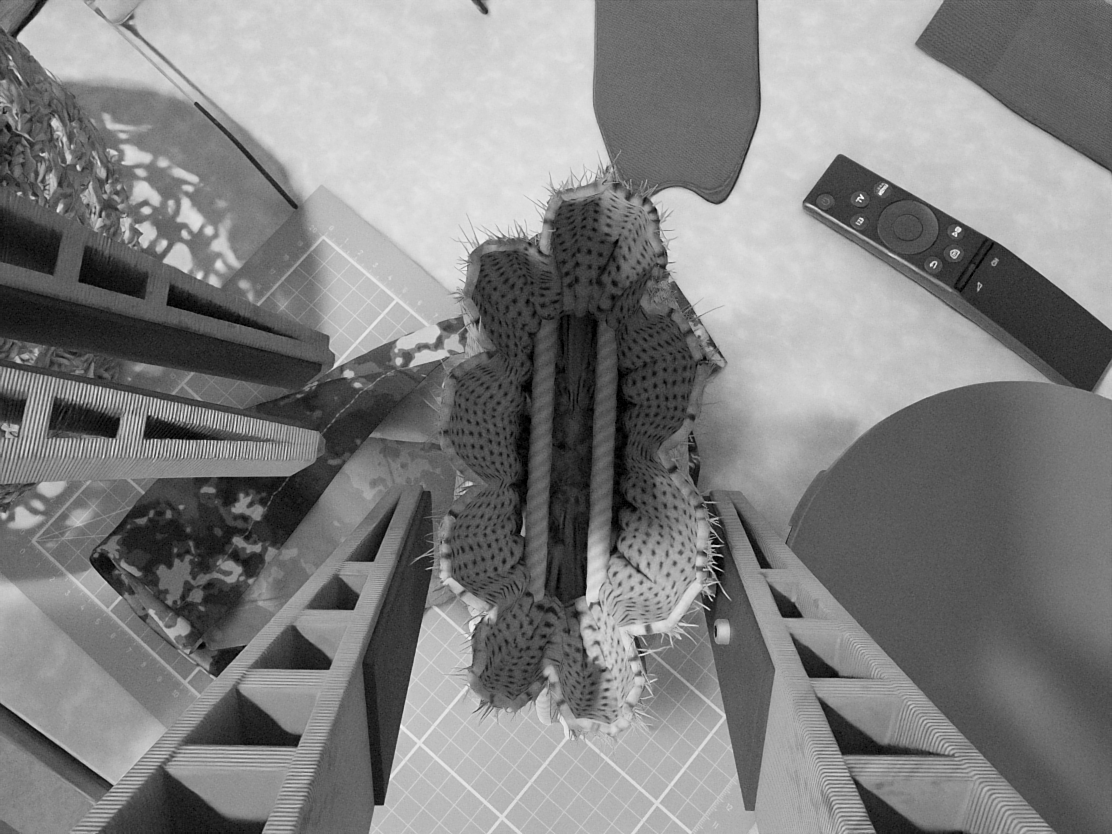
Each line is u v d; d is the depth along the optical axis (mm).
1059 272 467
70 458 99
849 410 452
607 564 117
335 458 421
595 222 108
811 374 454
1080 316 446
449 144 471
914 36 488
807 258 465
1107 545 351
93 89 471
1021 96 481
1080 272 467
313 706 75
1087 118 478
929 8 492
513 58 480
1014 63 483
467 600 99
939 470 354
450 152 470
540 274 108
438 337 439
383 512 106
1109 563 350
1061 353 442
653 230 98
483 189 467
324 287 453
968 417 359
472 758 416
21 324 107
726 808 414
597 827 412
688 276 462
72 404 101
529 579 116
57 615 422
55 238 104
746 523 107
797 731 72
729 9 485
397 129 472
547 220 99
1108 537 352
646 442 110
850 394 453
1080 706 339
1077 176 477
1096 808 332
